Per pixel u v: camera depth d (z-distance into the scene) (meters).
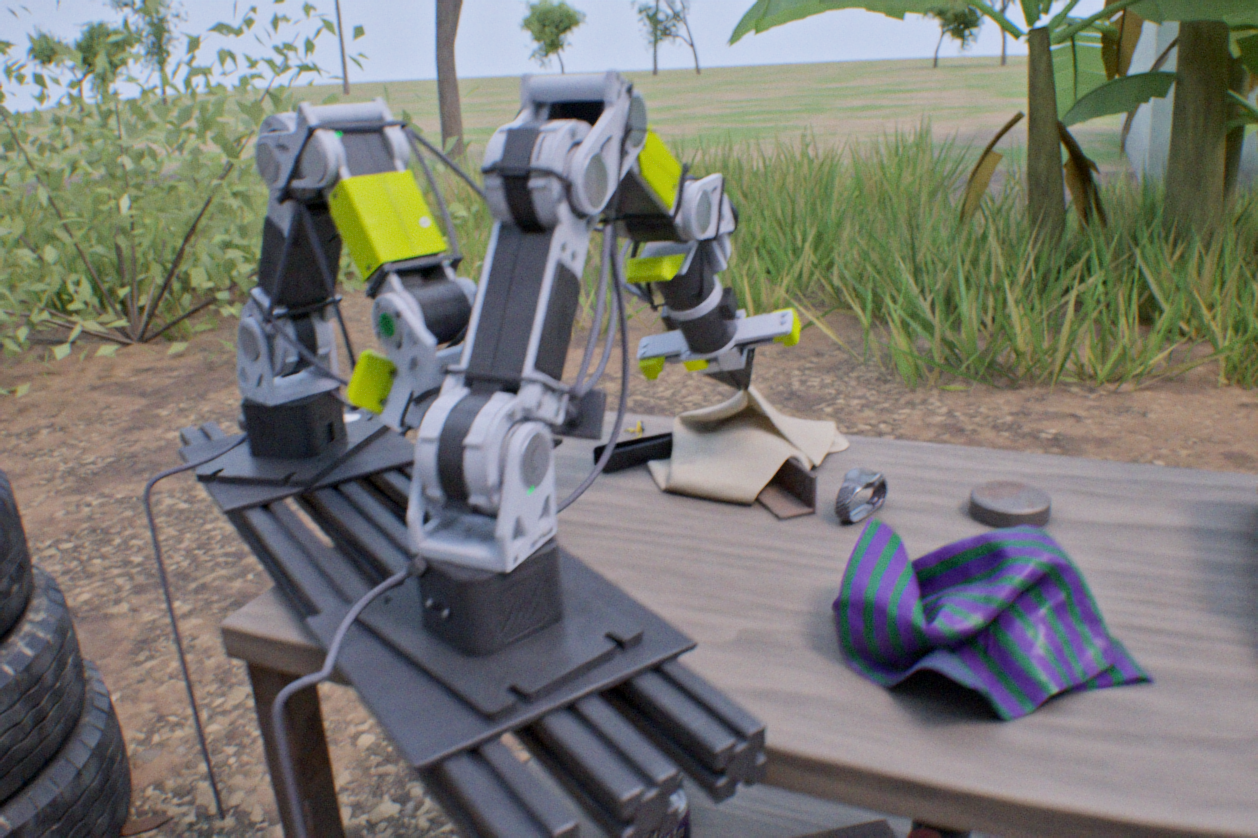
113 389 3.943
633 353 4.109
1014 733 0.648
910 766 0.623
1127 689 0.685
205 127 4.102
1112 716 0.658
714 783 0.593
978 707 0.676
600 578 0.768
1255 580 0.810
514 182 0.675
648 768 0.570
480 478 0.630
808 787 0.647
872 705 0.683
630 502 1.011
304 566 0.823
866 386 3.567
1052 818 0.587
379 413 0.850
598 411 0.821
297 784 0.875
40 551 2.572
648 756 0.580
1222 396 3.308
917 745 0.641
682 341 1.008
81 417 3.625
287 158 0.847
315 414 1.012
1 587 1.385
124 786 1.581
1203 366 3.620
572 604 0.716
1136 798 0.582
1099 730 0.645
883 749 0.639
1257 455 2.827
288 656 0.802
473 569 0.651
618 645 0.675
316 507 0.994
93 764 1.478
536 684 0.626
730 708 0.619
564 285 0.684
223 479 0.982
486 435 0.631
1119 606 0.787
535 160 0.668
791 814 1.234
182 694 1.948
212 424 1.174
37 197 4.483
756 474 0.996
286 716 0.851
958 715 0.668
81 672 1.555
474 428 0.635
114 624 2.210
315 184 0.829
